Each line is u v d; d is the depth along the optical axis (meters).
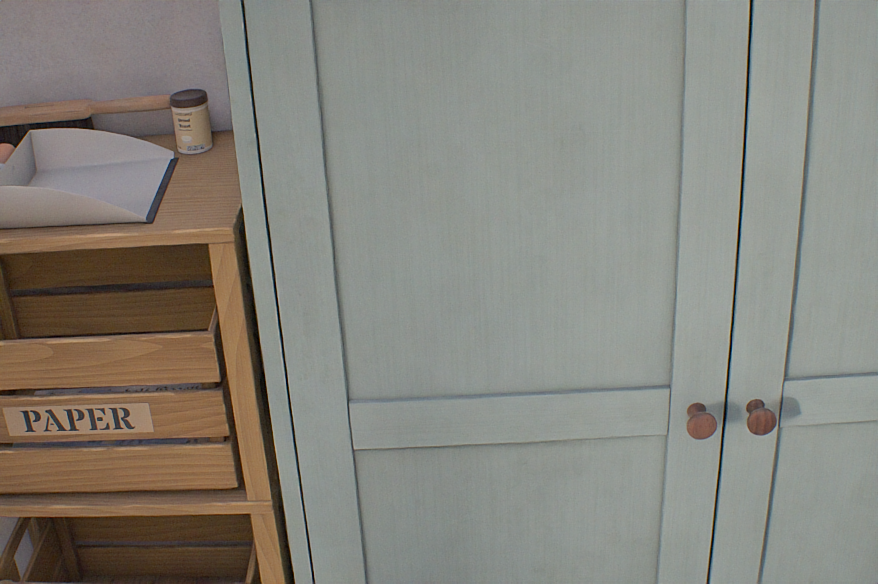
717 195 1.202
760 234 1.222
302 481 1.365
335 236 1.233
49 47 1.660
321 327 1.273
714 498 1.378
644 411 1.322
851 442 1.353
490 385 1.315
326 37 1.138
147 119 1.711
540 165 1.197
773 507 1.395
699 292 1.253
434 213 1.221
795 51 1.132
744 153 1.190
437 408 1.319
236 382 1.513
